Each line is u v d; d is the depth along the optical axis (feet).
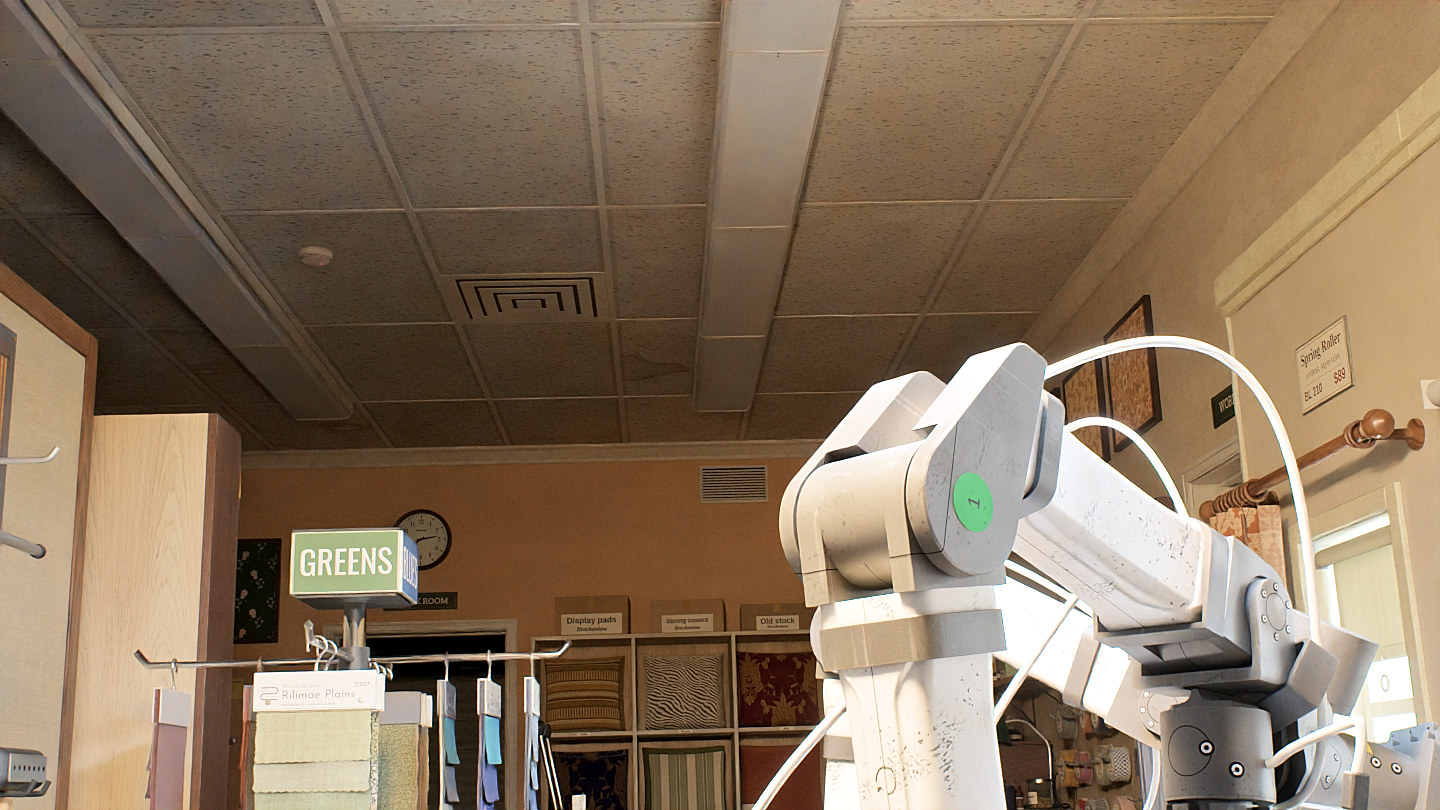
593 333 21.028
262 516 27.203
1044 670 3.740
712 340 20.578
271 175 15.497
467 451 27.428
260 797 7.477
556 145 14.997
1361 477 10.393
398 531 8.479
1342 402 10.656
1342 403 10.656
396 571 8.426
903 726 2.225
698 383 22.725
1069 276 19.290
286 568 27.004
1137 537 2.627
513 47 13.034
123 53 12.932
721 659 26.620
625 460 27.620
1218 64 13.734
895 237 17.754
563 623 25.772
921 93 14.124
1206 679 2.775
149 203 15.407
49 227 16.677
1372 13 11.648
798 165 14.966
